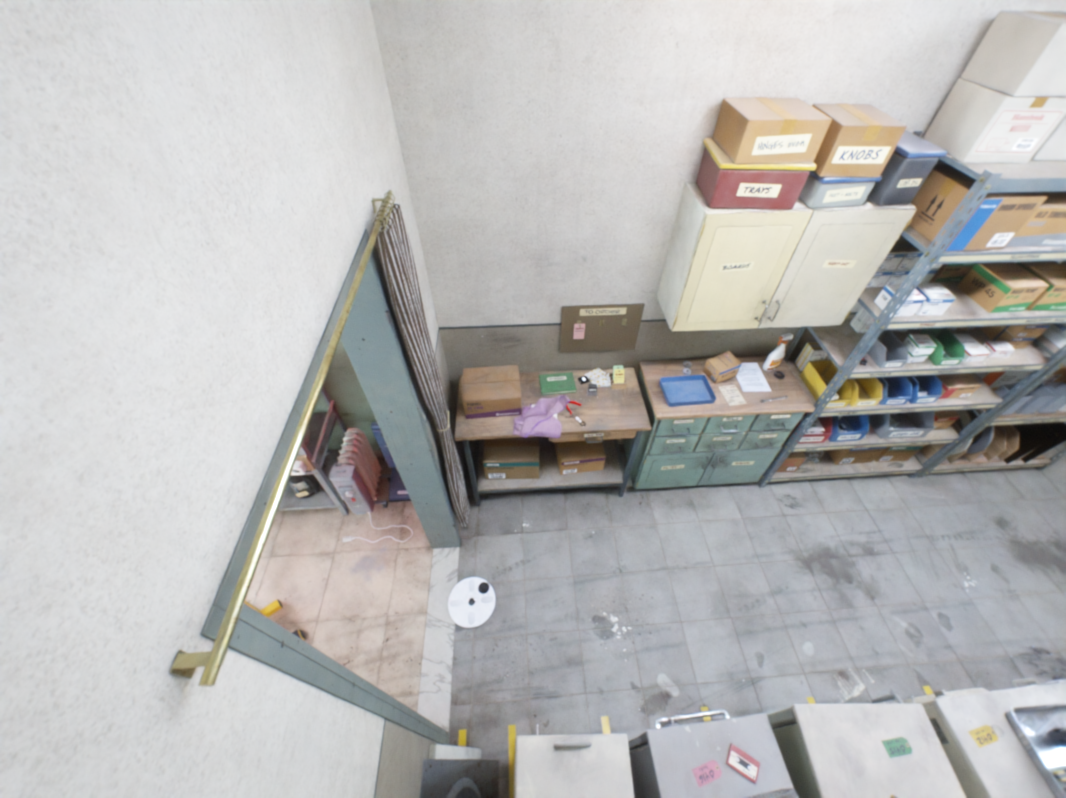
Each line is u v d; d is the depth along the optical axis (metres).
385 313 1.439
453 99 1.655
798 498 3.140
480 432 2.429
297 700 0.802
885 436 2.871
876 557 2.860
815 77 1.692
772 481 3.145
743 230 1.815
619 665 2.427
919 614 2.630
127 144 0.496
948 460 3.234
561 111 1.711
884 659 2.467
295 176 0.884
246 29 0.737
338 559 2.795
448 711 2.276
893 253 2.109
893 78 1.715
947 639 2.541
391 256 1.334
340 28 1.167
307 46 0.965
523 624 2.558
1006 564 2.843
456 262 2.161
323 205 1.011
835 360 2.376
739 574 2.772
